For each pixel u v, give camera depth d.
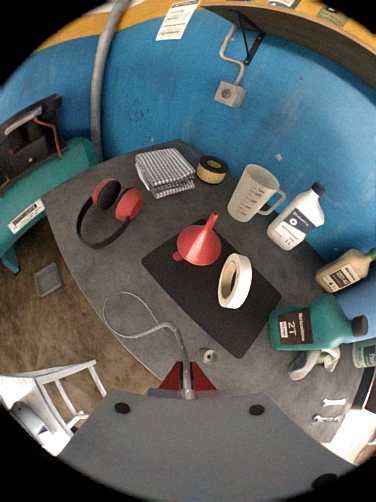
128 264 0.333
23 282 0.684
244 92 0.383
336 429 0.189
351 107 0.226
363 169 0.315
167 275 0.351
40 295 0.717
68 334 0.724
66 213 0.325
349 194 0.390
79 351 0.702
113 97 0.727
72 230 0.314
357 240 0.442
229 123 0.504
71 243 0.299
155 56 0.394
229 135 0.538
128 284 0.312
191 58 0.360
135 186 0.449
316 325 0.235
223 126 0.526
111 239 0.324
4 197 0.380
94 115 0.826
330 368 0.338
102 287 0.287
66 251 0.285
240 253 0.451
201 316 0.330
